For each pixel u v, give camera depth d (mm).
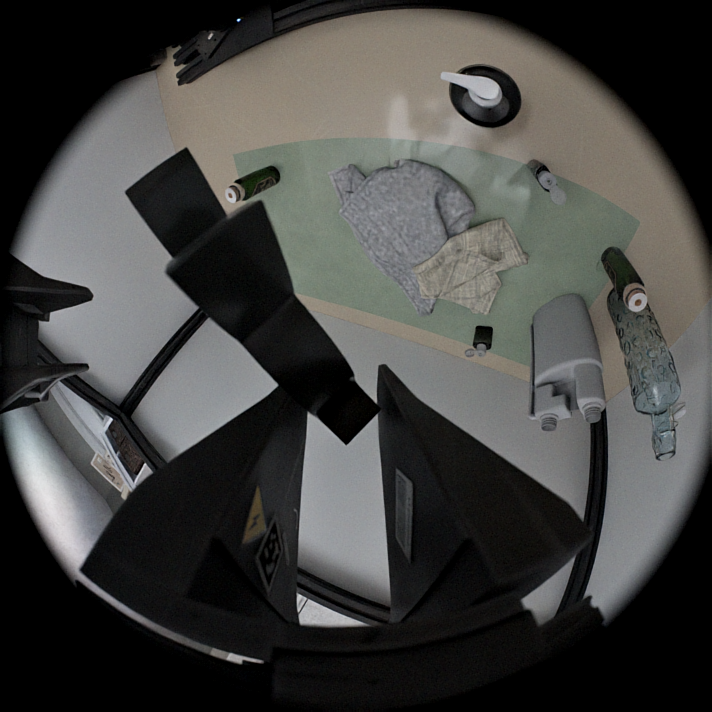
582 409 245
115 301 454
